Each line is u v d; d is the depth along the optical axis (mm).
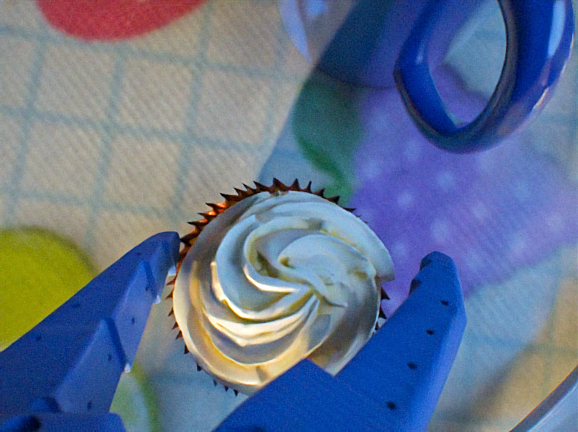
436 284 96
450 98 172
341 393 58
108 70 166
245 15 170
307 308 92
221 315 94
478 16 119
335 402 57
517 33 84
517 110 94
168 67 167
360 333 104
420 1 106
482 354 166
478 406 165
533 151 172
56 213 162
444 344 81
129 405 160
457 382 165
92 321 86
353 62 148
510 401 166
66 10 167
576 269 170
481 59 173
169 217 164
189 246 128
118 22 168
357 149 169
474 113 172
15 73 165
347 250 101
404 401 69
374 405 57
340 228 106
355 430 53
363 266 101
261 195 109
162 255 114
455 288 95
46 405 70
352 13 120
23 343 81
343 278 100
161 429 160
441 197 169
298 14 144
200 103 167
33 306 160
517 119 96
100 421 54
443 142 124
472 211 169
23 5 166
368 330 104
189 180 165
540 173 171
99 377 84
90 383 81
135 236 163
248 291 94
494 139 104
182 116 167
